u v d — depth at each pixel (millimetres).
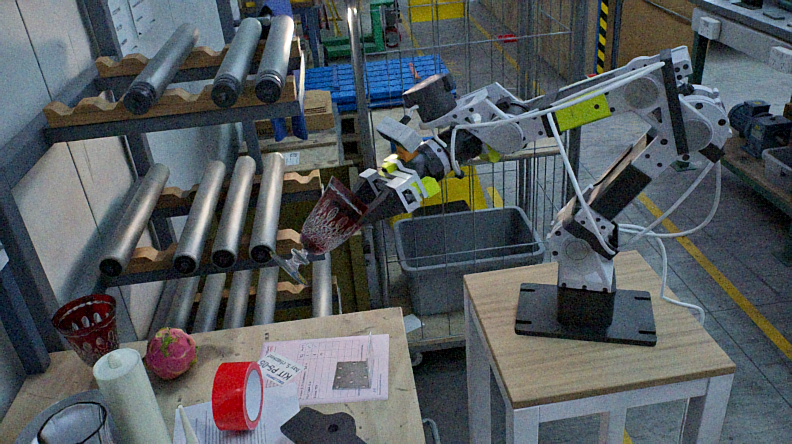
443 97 920
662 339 979
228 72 1095
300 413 903
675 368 924
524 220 2397
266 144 2908
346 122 3838
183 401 975
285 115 1177
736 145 3166
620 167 902
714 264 2734
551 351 976
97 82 1405
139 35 1924
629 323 1002
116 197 1595
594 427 2033
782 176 2726
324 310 1560
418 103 927
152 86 1100
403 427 897
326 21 4220
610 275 986
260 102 1155
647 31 4300
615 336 979
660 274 2704
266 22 2188
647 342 965
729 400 2084
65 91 1331
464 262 2185
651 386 916
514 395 904
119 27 1758
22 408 989
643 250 2868
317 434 855
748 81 4616
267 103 1074
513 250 2553
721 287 2595
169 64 1213
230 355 1059
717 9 2921
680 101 798
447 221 2484
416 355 2292
